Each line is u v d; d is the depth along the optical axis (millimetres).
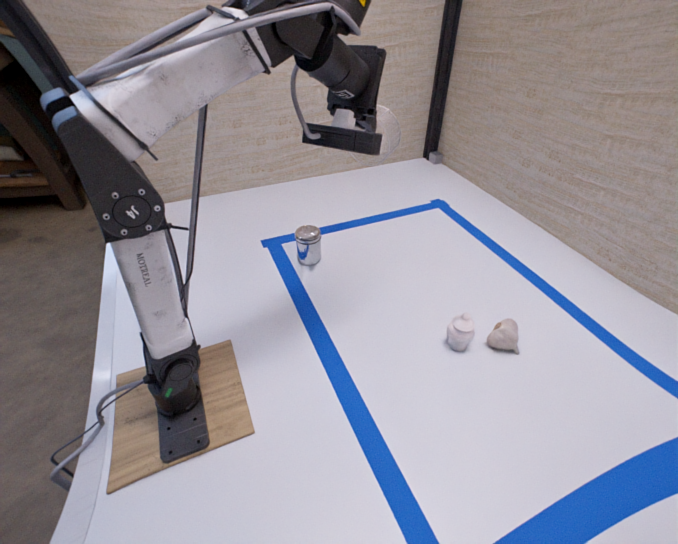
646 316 801
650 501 530
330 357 699
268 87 1068
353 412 613
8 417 1394
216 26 347
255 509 499
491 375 676
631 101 784
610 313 806
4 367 1553
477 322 777
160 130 360
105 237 374
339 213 1115
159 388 544
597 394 648
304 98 1131
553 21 889
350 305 808
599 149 861
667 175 760
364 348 717
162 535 478
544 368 690
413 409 620
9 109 2140
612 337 752
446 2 1129
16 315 1770
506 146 1114
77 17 836
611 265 906
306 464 547
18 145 2625
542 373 681
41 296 1869
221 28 326
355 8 412
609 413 621
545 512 505
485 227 1069
